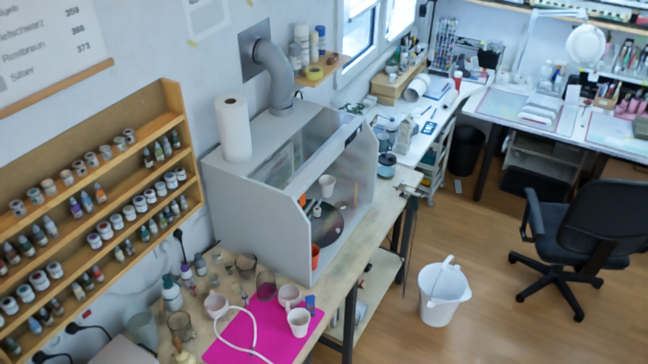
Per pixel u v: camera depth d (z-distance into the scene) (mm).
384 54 3147
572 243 2348
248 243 1889
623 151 2780
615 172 3012
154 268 1784
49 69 1165
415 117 3008
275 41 2008
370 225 2120
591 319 2733
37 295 1294
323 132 2129
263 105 2086
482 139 3674
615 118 3064
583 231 2263
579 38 2716
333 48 2511
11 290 1264
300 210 1609
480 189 3452
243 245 1917
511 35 3458
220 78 1768
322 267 1915
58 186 1262
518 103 3220
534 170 3706
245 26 1798
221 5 1640
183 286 1853
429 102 3161
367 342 2622
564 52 3337
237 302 1795
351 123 1942
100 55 1281
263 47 1835
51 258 1347
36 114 1178
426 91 3261
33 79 1137
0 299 1242
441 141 3119
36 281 1268
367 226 2115
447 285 2754
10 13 1041
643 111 3100
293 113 2002
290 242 1737
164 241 1757
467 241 3220
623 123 3017
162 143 1558
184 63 1578
